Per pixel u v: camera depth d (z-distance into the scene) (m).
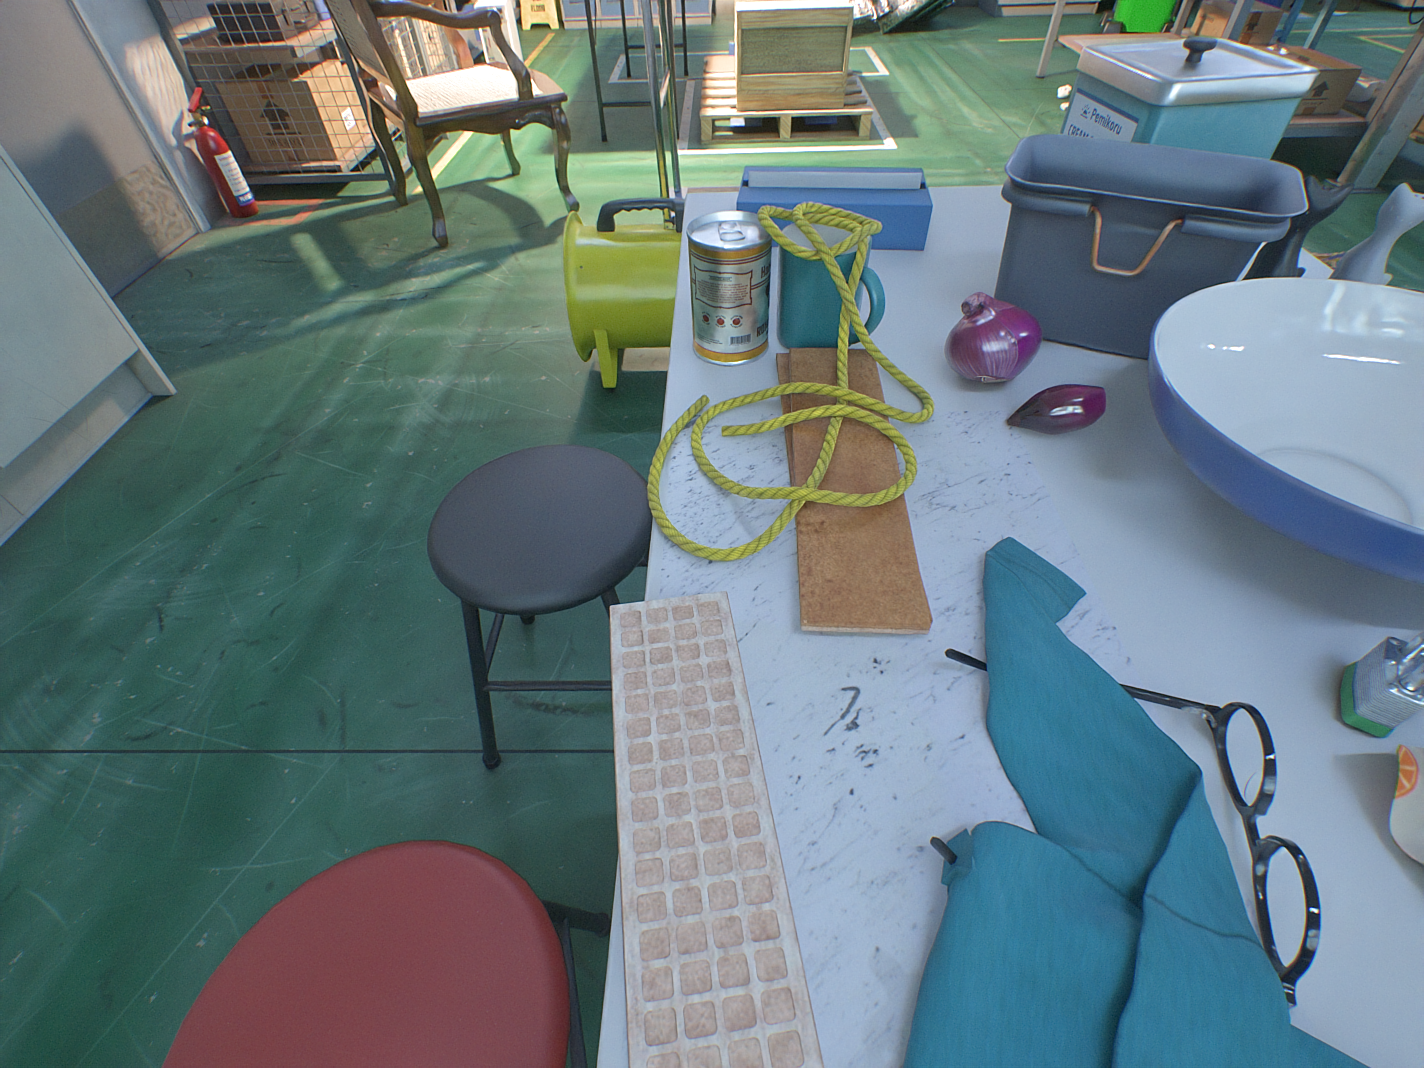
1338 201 0.588
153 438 1.788
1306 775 0.339
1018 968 0.276
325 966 0.545
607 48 4.934
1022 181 0.532
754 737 0.349
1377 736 0.348
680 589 0.431
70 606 1.395
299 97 2.794
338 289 2.362
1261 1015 0.256
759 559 0.447
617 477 0.951
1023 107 3.640
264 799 1.100
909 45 4.737
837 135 3.341
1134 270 0.517
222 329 2.186
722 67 3.881
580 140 3.451
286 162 2.900
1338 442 0.490
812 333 0.600
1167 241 0.523
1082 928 0.278
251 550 1.492
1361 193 2.705
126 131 2.412
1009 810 0.329
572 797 1.089
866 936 0.293
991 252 0.760
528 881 1.003
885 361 0.573
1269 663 0.384
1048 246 0.568
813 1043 0.260
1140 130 0.629
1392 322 0.492
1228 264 0.516
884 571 0.413
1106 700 0.362
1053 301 0.599
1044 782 0.334
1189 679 0.378
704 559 0.448
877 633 0.403
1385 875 0.306
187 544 1.511
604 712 1.193
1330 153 3.028
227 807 1.093
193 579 1.437
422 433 1.772
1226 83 0.596
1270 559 0.437
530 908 0.574
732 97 3.623
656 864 0.308
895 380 0.590
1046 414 0.510
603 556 0.848
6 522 1.539
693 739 0.350
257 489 1.634
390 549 1.483
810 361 0.578
